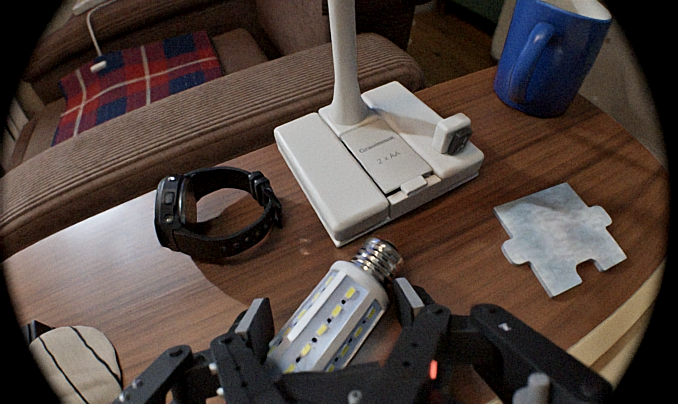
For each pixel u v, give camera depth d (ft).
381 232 0.645
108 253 0.674
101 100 1.926
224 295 0.592
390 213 0.627
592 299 0.513
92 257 0.671
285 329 0.478
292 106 0.999
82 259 0.670
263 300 0.483
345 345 0.441
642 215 0.600
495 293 0.545
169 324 0.564
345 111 0.714
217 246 0.567
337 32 0.571
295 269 0.612
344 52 0.604
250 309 0.454
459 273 0.576
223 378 0.258
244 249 0.611
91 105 1.918
